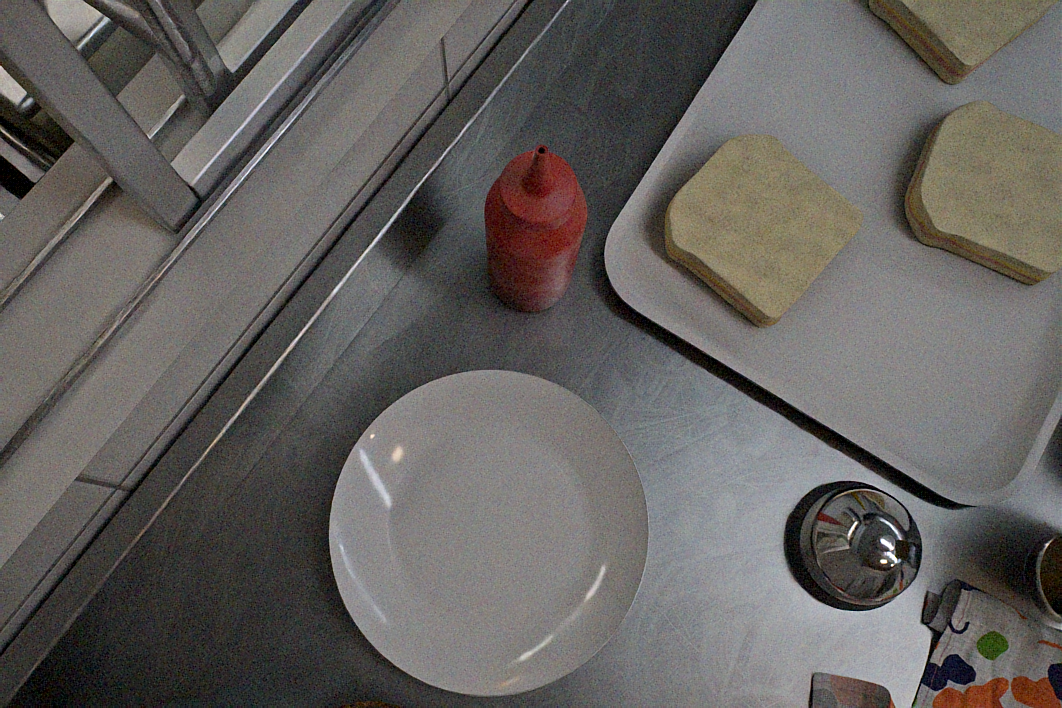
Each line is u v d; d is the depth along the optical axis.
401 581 0.557
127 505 0.493
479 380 0.579
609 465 0.571
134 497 0.494
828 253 0.601
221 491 0.560
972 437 0.603
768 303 0.592
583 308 0.620
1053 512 0.597
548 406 0.579
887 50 0.670
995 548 0.590
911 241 0.635
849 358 0.613
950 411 0.607
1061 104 0.664
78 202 0.469
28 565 0.449
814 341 0.616
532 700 0.560
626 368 0.611
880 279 0.627
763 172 0.614
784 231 0.605
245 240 0.467
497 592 0.558
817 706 0.560
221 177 0.466
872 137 0.653
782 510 0.592
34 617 0.478
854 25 0.674
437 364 0.608
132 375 0.449
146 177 0.410
